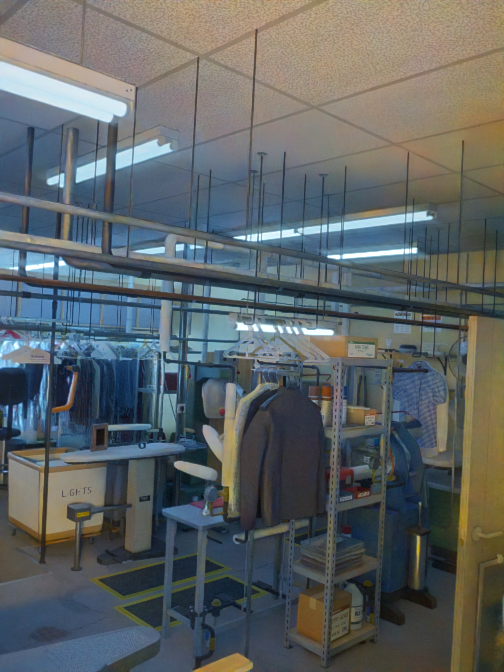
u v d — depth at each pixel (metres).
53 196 4.540
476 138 2.868
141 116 2.804
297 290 3.285
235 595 4.469
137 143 3.042
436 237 5.431
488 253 5.952
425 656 3.693
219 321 8.836
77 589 4.436
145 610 4.142
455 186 3.725
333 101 2.522
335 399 3.540
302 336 3.629
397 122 2.722
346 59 2.145
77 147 3.010
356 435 3.647
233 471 3.284
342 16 1.863
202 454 6.136
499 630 2.928
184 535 5.809
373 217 4.497
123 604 4.226
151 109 2.711
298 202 4.366
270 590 4.302
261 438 3.174
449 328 5.869
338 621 3.654
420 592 4.215
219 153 3.308
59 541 5.142
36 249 2.189
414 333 6.512
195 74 2.331
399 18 1.855
